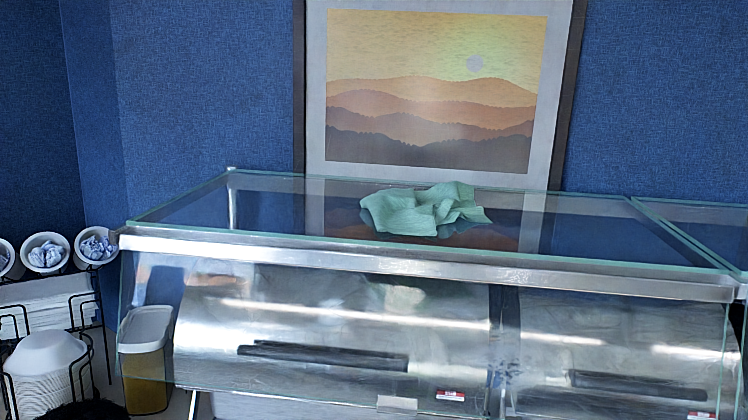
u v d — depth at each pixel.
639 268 0.744
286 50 1.219
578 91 1.166
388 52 1.181
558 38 1.130
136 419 1.215
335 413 0.992
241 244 0.781
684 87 1.138
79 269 1.578
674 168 1.188
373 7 1.158
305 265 0.771
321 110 1.236
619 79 1.149
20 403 1.102
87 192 1.517
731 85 1.126
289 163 1.295
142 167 1.345
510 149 1.208
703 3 1.089
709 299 0.712
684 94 1.142
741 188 1.182
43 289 1.259
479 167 1.228
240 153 1.303
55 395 1.116
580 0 1.094
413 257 0.781
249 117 1.274
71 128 1.478
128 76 1.282
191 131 1.302
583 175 1.216
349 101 1.222
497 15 1.132
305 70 1.211
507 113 1.186
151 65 1.268
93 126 1.412
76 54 1.389
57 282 1.299
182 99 1.282
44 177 1.447
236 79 1.252
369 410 0.980
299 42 1.187
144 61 1.267
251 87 1.253
